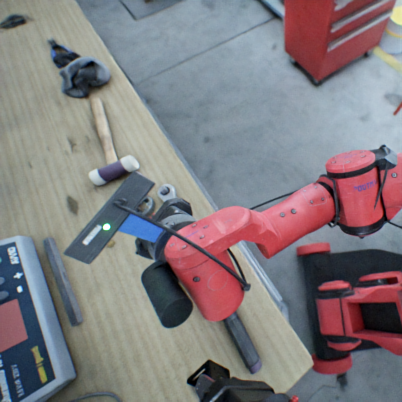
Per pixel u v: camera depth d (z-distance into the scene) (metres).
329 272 1.141
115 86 0.717
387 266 1.184
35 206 0.563
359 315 0.690
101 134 0.616
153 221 0.239
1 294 0.430
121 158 0.617
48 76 0.733
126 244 0.528
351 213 0.349
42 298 0.461
